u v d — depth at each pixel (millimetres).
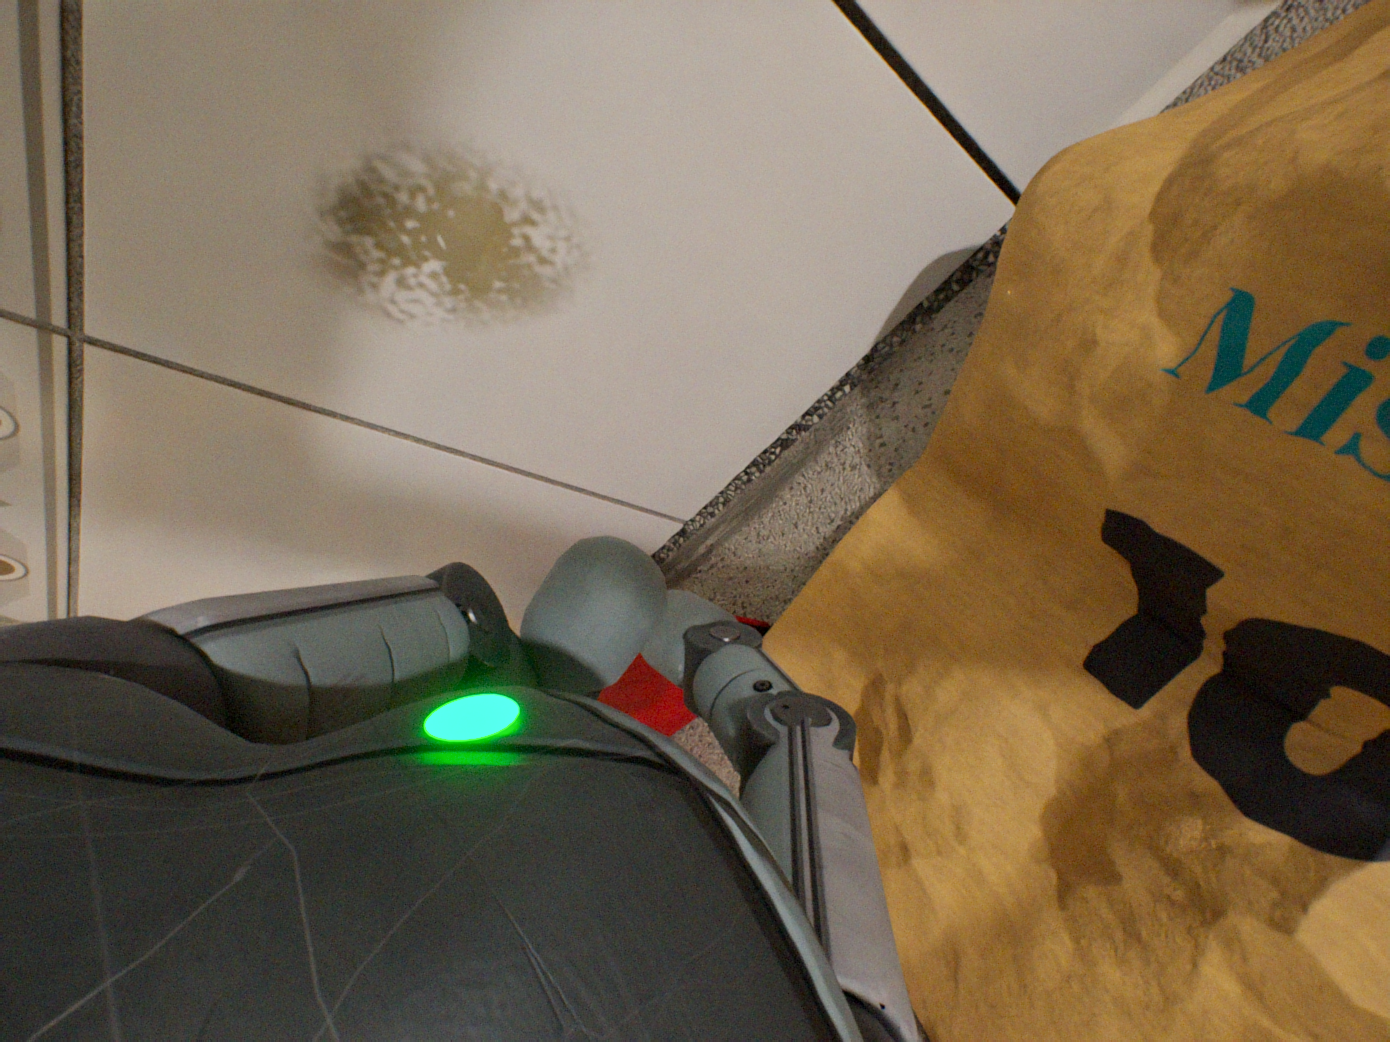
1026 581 186
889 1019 56
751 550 295
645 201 192
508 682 97
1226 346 121
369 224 183
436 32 151
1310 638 115
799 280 225
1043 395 158
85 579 289
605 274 210
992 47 175
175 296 191
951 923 181
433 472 271
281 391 225
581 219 193
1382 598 102
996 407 176
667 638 141
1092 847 156
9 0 137
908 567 216
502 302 211
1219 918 132
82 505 253
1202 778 142
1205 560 127
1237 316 119
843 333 248
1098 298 145
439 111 164
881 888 73
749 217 202
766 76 170
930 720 194
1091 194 150
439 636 80
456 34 152
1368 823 123
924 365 240
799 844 72
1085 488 150
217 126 159
